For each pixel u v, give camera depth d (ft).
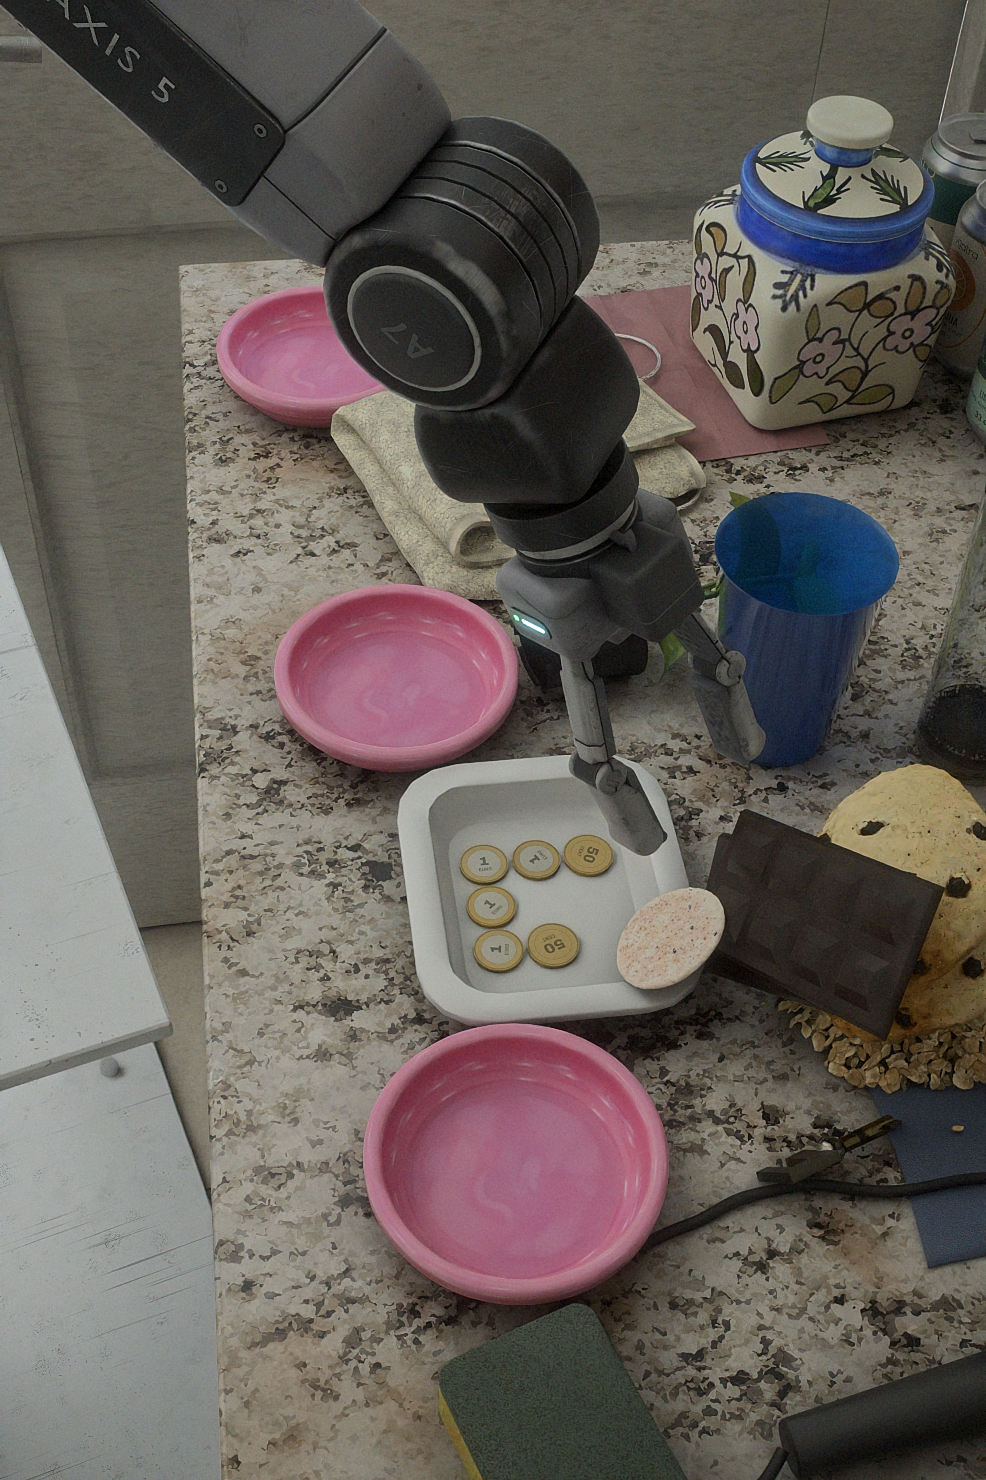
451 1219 2.418
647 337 3.829
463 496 1.713
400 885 2.830
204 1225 5.577
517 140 1.565
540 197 1.549
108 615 5.276
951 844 2.437
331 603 3.113
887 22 4.296
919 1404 2.204
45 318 4.524
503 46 4.177
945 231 3.765
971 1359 2.248
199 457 3.523
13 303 4.494
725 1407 2.285
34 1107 5.837
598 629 1.791
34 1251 5.503
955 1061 2.600
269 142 1.488
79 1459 5.086
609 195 4.514
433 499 3.260
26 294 4.475
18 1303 5.390
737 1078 2.611
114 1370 5.261
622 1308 2.370
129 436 4.817
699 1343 2.341
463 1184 2.453
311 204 1.522
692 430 3.537
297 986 2.696
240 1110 2.552
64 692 5.448
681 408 3.667
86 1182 5.663
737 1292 2.390
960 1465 2.244
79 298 4.486
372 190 1.502
